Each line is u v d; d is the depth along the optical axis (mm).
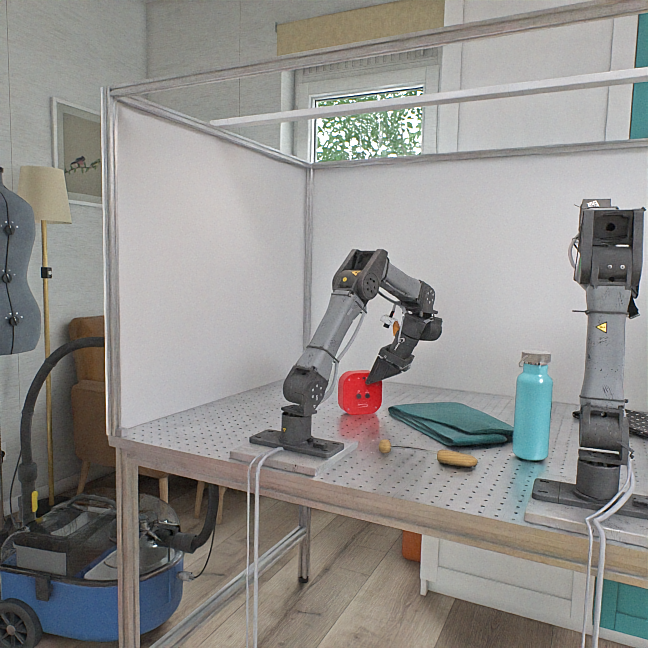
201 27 2940
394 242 1819
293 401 1120
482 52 1732
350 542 2352
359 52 887
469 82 1757
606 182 1530
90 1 2759
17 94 2450
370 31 2488
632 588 1671
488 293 1697
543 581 1783
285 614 1853
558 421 1419
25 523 1803
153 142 1279
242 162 1590
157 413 1350
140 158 1247
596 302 878
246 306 1656
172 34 3026
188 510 2622
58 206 2409
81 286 2822
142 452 1175
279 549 1850
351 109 1271
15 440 2550
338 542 2349
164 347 1356
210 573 2089
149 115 1263
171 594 1682
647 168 1484
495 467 1073
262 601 1922
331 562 2188
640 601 1664
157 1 3052
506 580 1834
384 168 1814
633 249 864
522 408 1105
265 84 2801
